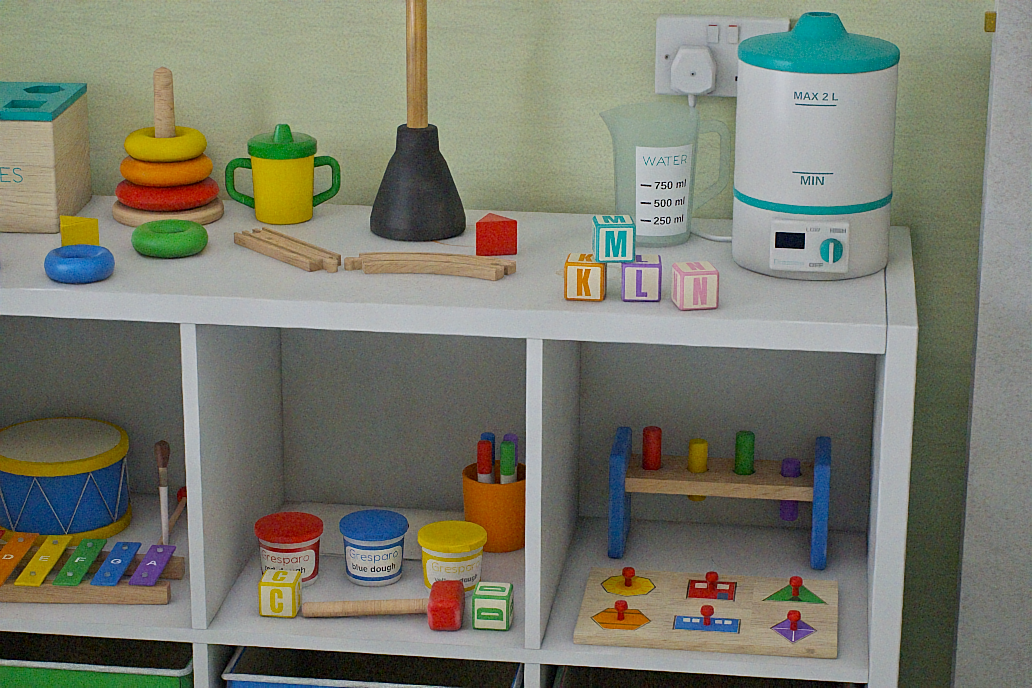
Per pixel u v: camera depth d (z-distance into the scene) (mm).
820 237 2486
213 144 2818
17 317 2887
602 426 2833
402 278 2508
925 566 2862
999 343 2588
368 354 2844
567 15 2720
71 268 2470
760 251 2522
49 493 2753
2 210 2662
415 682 2927
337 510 2877
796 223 2485
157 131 2704
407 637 2543
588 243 2641
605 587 2642
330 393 2865
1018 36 2489
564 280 2430
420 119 2642
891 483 2411
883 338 2367
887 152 2506
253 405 2727
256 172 2698
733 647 2508
